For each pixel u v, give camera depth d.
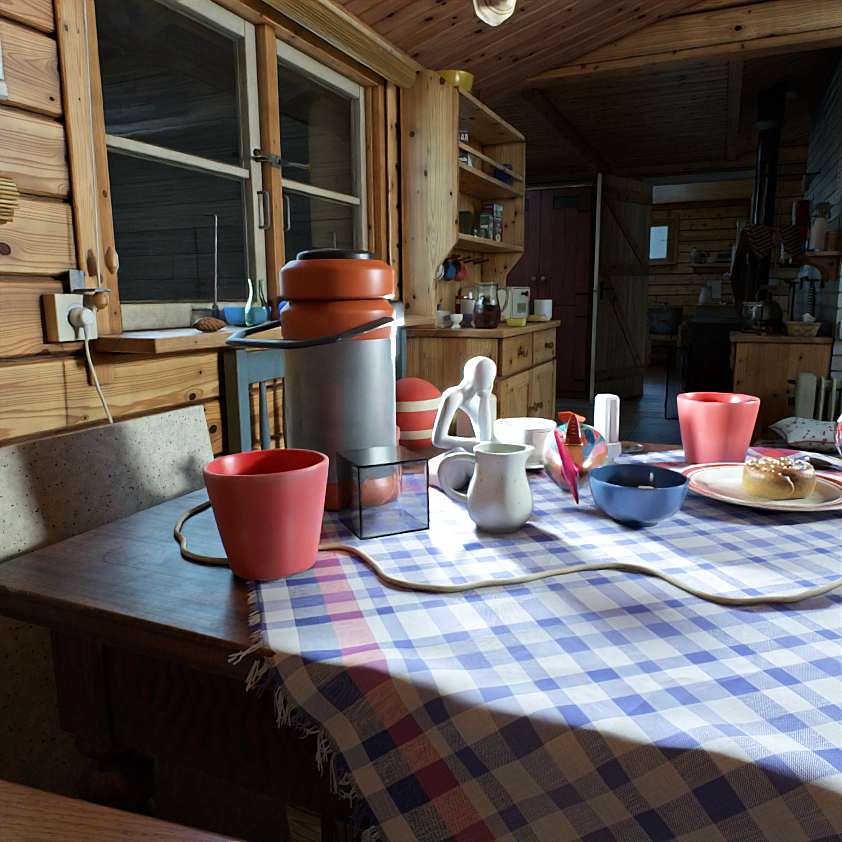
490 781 0.407
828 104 4.049
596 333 5.918
